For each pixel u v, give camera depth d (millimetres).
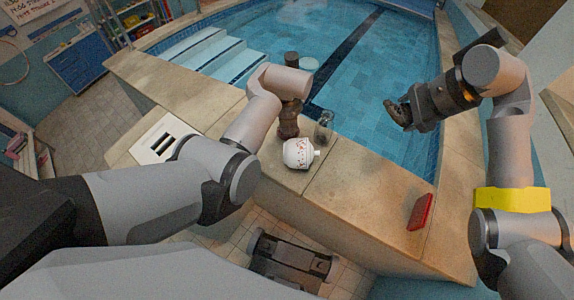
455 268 426
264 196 1023
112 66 1109
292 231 1310
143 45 1253
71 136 1813
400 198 568
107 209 106
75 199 88
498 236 156
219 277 57
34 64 1638
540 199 138
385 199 568
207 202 211
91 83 2428
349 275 1130
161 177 169
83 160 1604
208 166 240
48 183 80
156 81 923
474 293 376
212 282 54
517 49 591
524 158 156
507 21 2310
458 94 241
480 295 352
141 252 55
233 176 229
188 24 1500
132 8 2602
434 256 456
